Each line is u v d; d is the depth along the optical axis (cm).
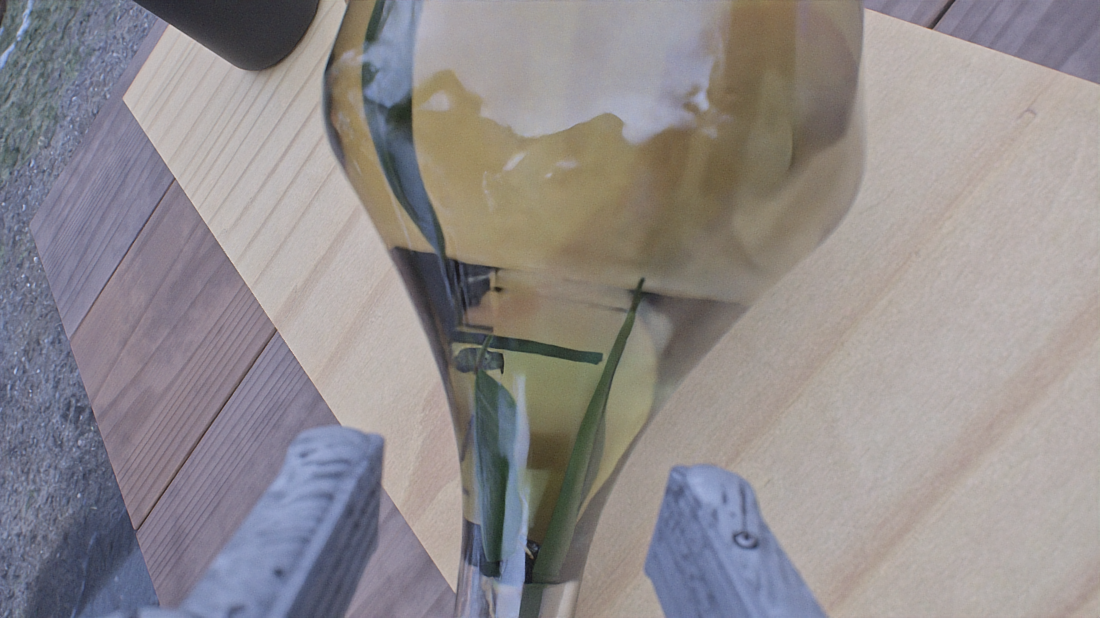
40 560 186.2
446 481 24.6
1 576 195.5
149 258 41.8
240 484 31.1
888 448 17.4
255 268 34.8
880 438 17.5
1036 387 16.1
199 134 42.2
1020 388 16.2
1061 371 15.9
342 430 10.1
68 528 182.9
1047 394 15.9
